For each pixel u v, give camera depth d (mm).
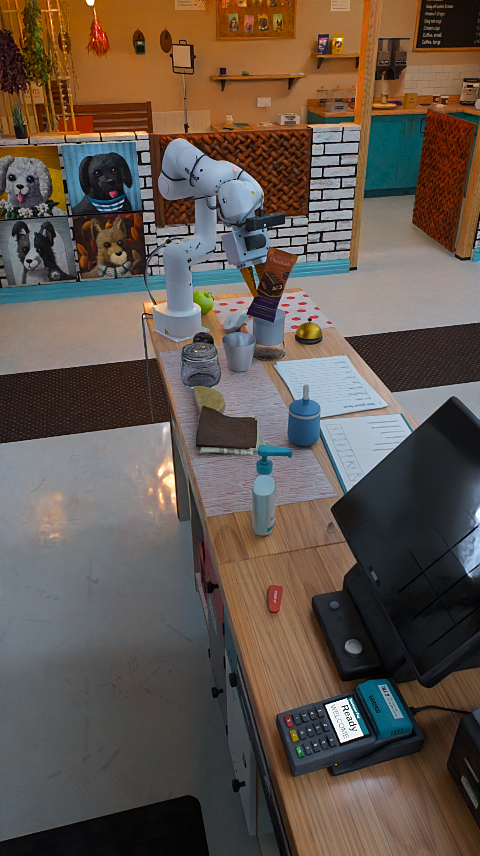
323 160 4672
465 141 5083
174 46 6160
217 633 1665
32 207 4350
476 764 759
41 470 2961
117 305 4621
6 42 3883
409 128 6899
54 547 2536
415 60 7066
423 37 6946
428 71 7155
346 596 1058
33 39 3891
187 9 6304
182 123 6842
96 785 1756
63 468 2974
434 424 1022
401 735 848
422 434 1030
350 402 1633
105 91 6514
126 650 2127
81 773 1784
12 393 3554
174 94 6679
